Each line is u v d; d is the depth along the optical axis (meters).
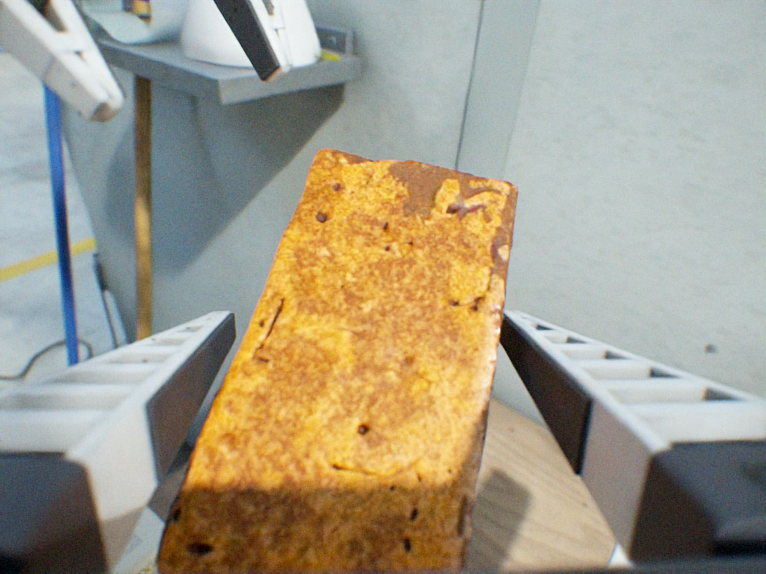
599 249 0.395
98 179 1.045
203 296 0.939
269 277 0.107
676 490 0.054
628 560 0.064
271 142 0.610
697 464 0.055
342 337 0.101
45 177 2.968
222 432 0.092
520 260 0.448
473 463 0.091
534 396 0.095
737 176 0.314
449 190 0.118
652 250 0.368
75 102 0.079
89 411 0.066
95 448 0.057
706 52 0.298
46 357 1.732
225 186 0.723
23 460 0.054
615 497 0.066
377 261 0.109
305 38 0.400
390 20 0.431
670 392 0.076
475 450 0.092
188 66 0.374
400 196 0.117
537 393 0.094
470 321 0.103
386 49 0.446
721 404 0.070
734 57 0.290
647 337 0.399
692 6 0.293
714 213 0.331
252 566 0.083
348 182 0.118
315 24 0.474
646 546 0.059
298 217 0.113
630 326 0.405
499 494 0.444
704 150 0.320
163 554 0.083
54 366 1.700
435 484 0.089
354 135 0.516
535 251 0.434
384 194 0.117
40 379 0.076
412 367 0.099
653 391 0.076
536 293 0.451
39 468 0.053
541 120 0.382
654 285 0.378
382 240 0.112
